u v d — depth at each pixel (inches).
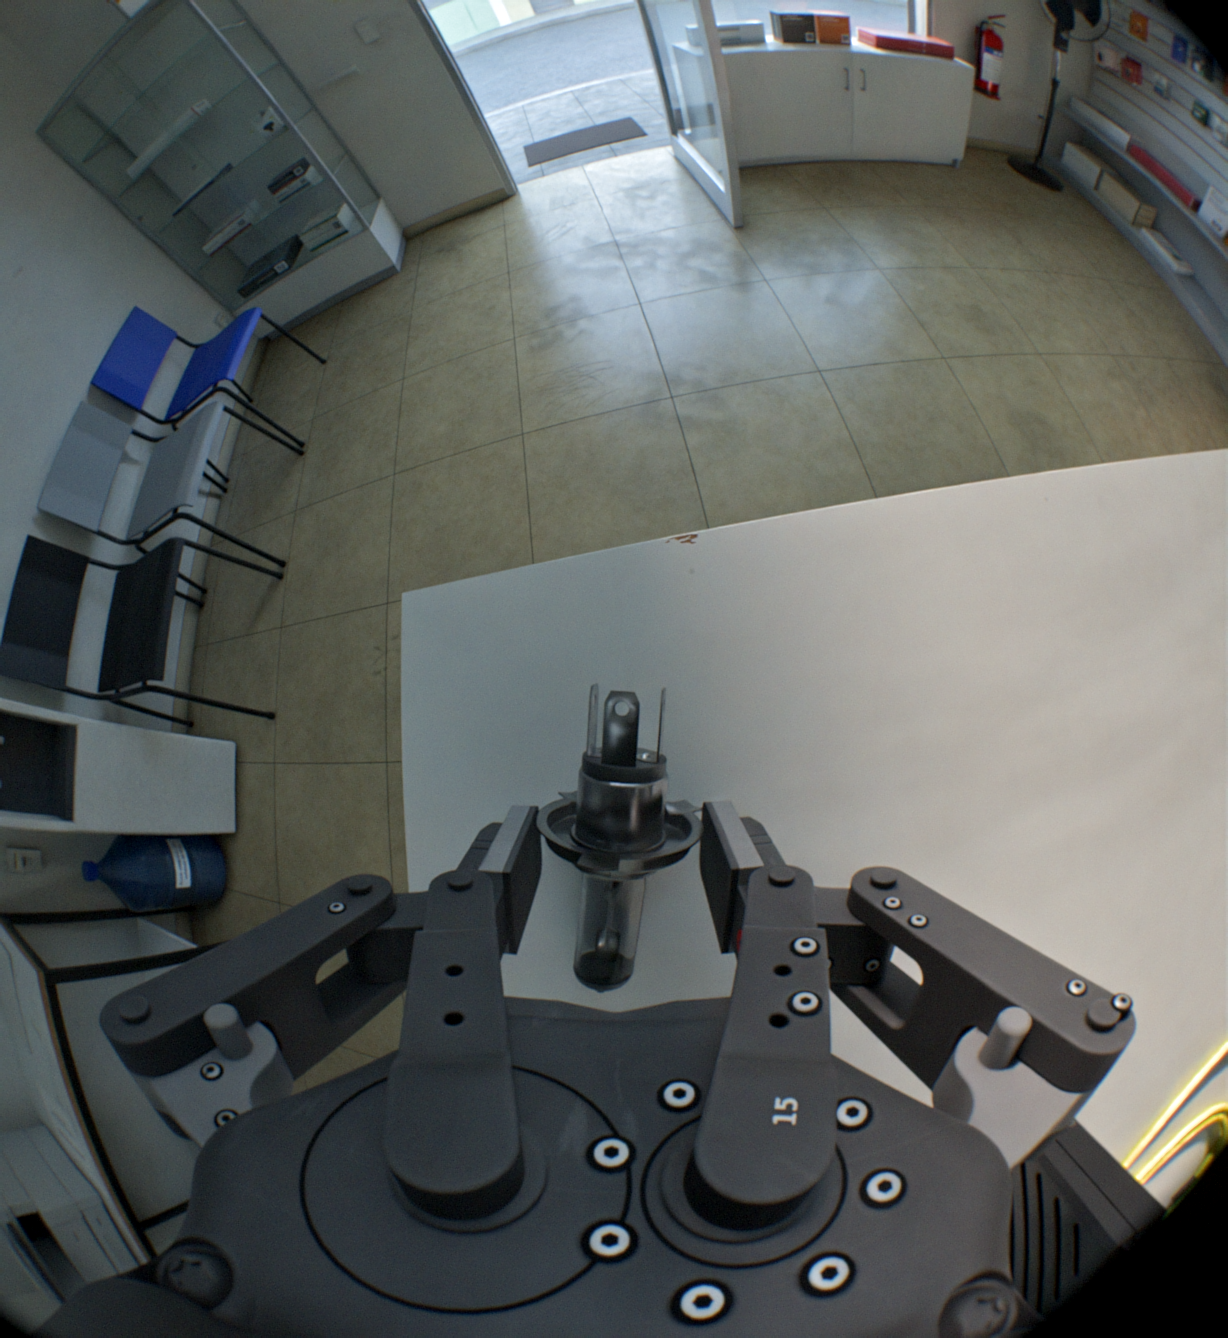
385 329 73.02
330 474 65.38
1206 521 2.57
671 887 4.89
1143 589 3.22
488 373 60.46
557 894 5.29
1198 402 19.56
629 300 56.52
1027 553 4.25
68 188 37.00
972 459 35.67
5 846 30.82
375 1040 39.13
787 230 51.83
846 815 4.44
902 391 40.33
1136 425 26.04
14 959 20.76
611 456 50.19
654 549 6.18
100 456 50.44
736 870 3.15
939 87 30.18
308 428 71.37
